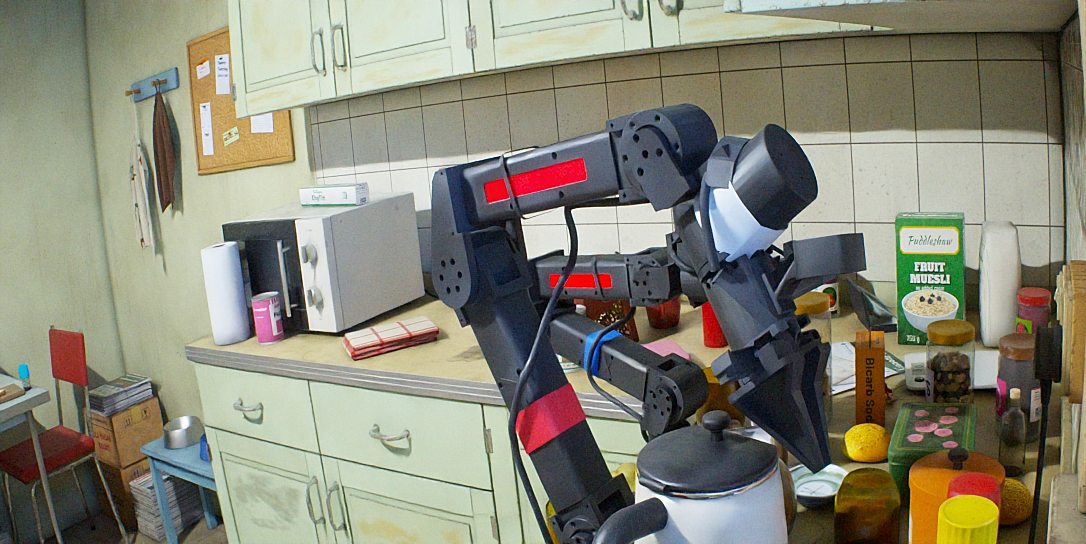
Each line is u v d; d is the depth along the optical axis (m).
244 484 2.278
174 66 3.056
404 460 1.893
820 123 1.861
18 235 3.192
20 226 3.199
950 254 1.535
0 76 3.048
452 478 1.826
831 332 1.749
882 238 1.841
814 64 1.838
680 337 1.844
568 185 0.755
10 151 3.128
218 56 2.876
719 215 0.664
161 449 3.081
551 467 0.838
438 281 0.858
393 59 2.039
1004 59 1.612
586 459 0.841
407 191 2.392
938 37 1.679
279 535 2.238
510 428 0.842
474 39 1.902
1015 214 1.669
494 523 1.782
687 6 1.639
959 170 1.718
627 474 1.020
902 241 1.577
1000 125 1.648
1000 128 1.649
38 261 3.294
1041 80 1.578
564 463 0.827
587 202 0.830
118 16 3.243
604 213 2.195
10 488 3.150
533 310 0.870
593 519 0.816
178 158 3.143
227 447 2.283
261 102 2.327
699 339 1.815
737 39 1.599
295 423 2.080
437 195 0.834
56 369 3.188
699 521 0.656
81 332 3.041
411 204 2.383
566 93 2.178
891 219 1.821
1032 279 1.675
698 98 1.999
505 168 0.800
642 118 0.690
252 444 2.208
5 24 3.043
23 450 2.967
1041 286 1.672
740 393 0.650
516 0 1.829
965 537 0.390
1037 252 1.658
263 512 2.256
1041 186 1.626
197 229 3.154
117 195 3.479
